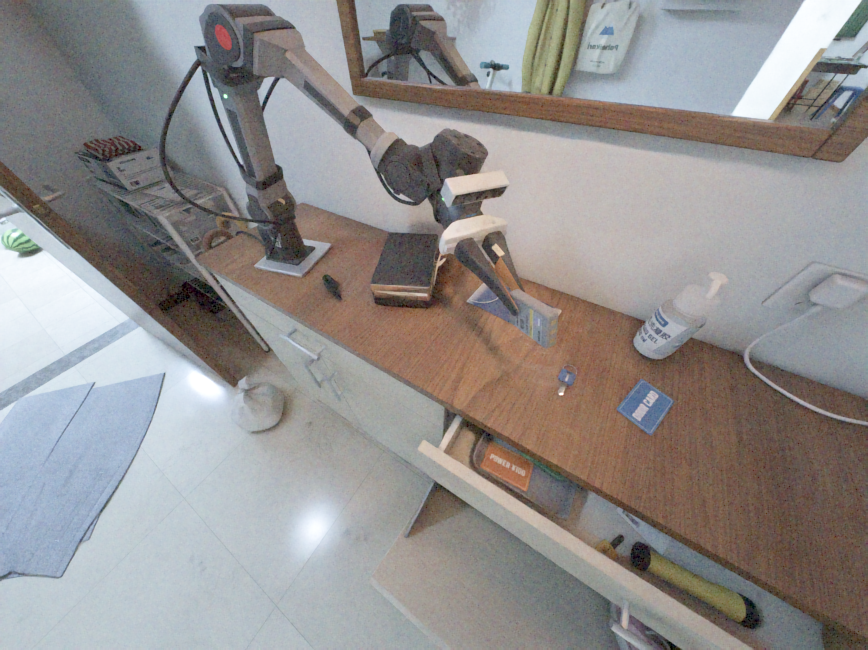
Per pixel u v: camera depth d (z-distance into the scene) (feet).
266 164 1.699
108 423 4.404
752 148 1.077
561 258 1.870
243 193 3.608
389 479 3.886
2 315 6.097
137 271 5.442
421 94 1.603
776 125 1.009
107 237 4.906
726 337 1.636
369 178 2.306
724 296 1.505
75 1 2.835
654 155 1.287
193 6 2.101
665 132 1.178
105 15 2.727
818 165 1.050
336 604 3.062
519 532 1.376
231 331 5.711
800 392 1.449
